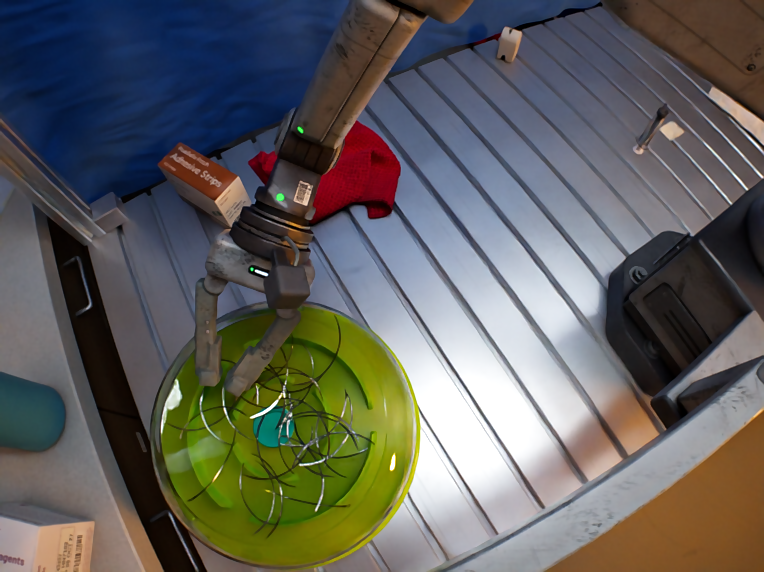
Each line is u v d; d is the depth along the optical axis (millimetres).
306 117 288
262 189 341
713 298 355
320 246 587
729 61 182
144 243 592
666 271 399
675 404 289
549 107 686
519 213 604
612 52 751
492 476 470
